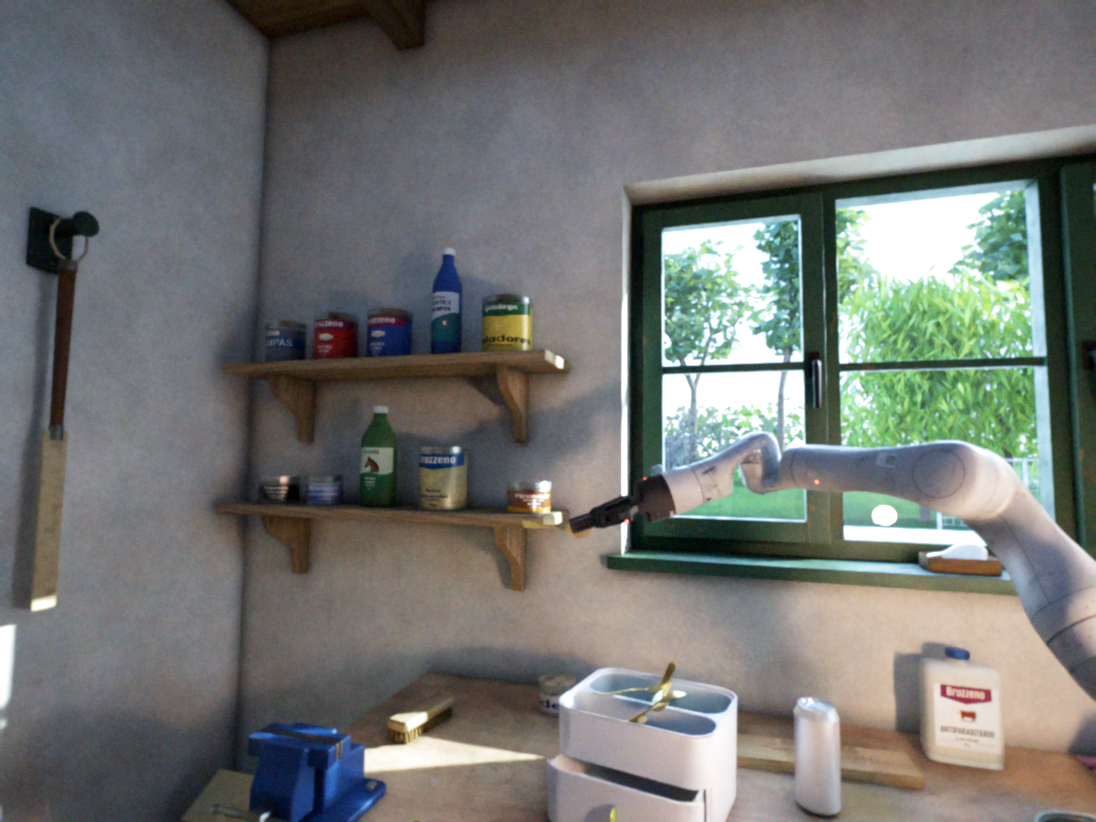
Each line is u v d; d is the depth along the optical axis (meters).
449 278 1.471
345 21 1.781
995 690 1.082
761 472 0.998
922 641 1.229
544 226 1.545
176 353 1.543
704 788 0.844
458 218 1.621
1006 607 1.191
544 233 1.543
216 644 1.650
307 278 1.754
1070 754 1.137
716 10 1.454
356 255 1.709
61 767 1.270
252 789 0.858
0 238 1.176
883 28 1.339
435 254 1.633
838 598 1.281
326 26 1.802
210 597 1.633
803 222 1.448
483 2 1.648
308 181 1.779
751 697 1.317
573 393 1.489
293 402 1.630
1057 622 0.615
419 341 1.628
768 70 1.407
